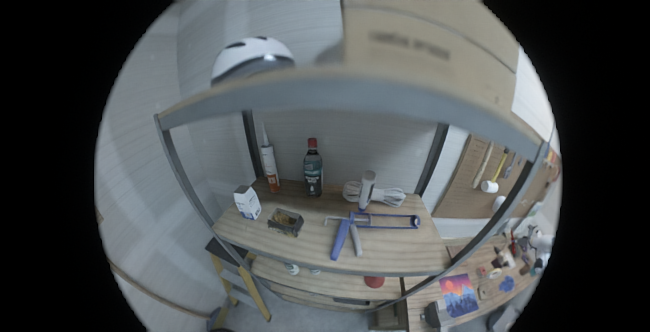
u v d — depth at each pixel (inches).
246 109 5.55
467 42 3.20
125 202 9.55
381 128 19.12
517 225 22.27
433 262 12.18
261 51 6.90
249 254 33.58
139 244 11.50
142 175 13.84
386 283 23.18
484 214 22.19
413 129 18.08
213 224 16.08
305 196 22.83
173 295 16.28
